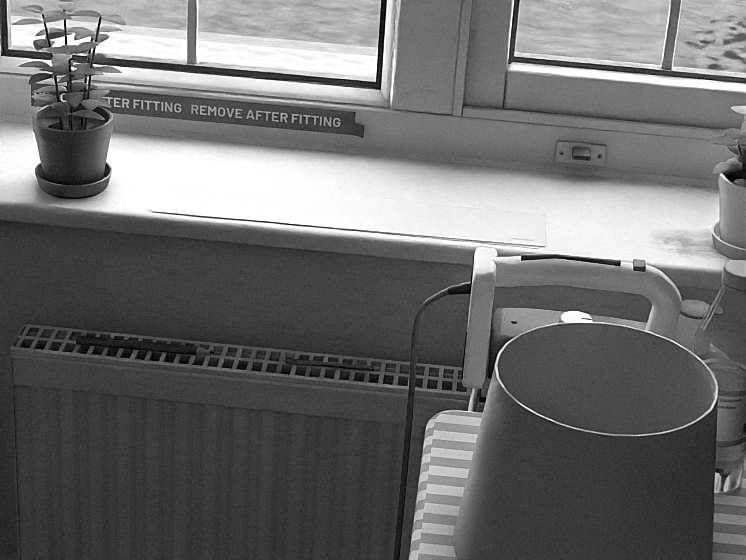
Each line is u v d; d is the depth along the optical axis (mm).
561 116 2124
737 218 1939
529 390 1525
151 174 2070
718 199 2105
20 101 2178
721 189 1945
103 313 2072
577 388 1540
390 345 2055
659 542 1388
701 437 1381
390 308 2033
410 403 1790
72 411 2023
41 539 2109
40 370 2000
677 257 1959
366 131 2153
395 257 1964
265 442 2017
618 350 1513
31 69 2165
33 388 2013
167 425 2025
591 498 1364
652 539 1383
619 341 1508
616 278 1693
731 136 1934
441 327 2038
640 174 2144
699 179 2140
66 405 2019
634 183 2132
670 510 1382
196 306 2056
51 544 2115
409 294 2023
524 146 2143
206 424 2013
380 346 2057
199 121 2168
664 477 1367
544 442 1365
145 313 2066
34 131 1980
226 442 2028
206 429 2016
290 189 2057
